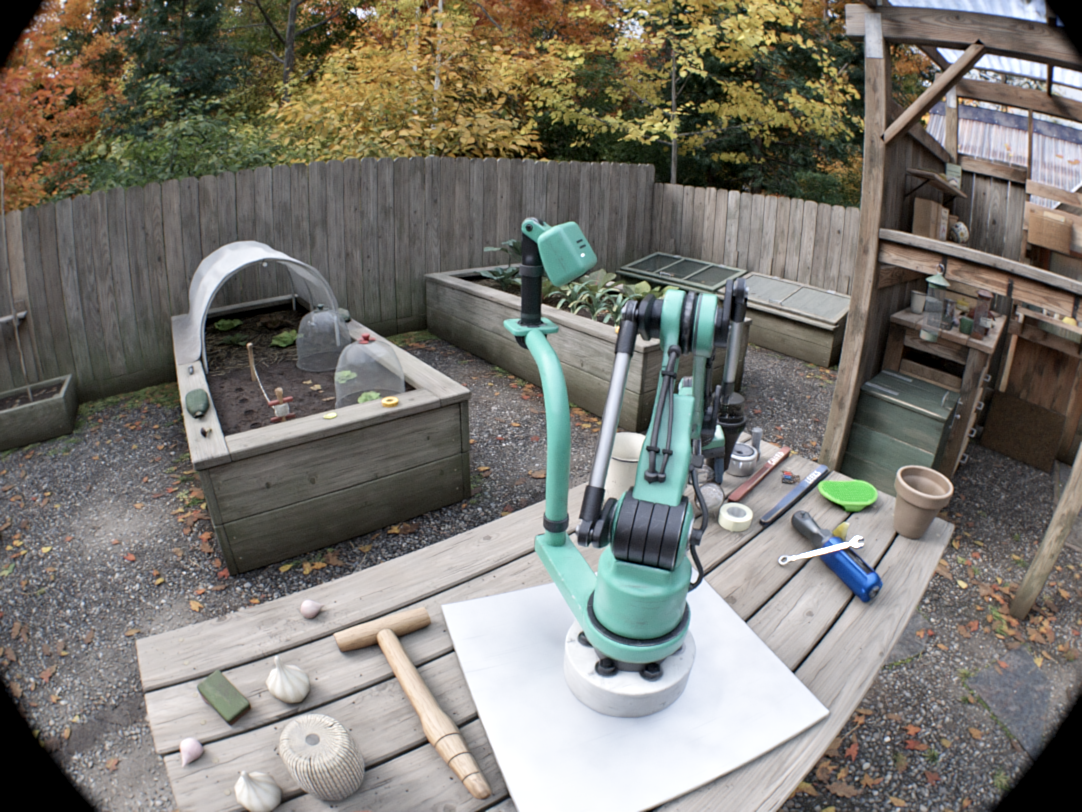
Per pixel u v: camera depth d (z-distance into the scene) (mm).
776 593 703
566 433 602
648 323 521
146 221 3016
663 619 479
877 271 1814
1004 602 1498
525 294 729
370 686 536
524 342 740
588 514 463
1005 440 2662
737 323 544
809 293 4579
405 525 2152
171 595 1570
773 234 5040
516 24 15316
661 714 499
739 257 5419
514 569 746
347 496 1980
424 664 580
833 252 4569
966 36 1211
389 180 4166
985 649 1315
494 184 4800
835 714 474
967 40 1214
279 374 2561
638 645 479
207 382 2421
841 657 556
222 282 2453
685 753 447
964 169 2652
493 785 422
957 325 2123
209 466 1583
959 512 2141
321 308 2644
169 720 414
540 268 716
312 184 3770
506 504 2343
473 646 593
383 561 1935
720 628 619
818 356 4197
